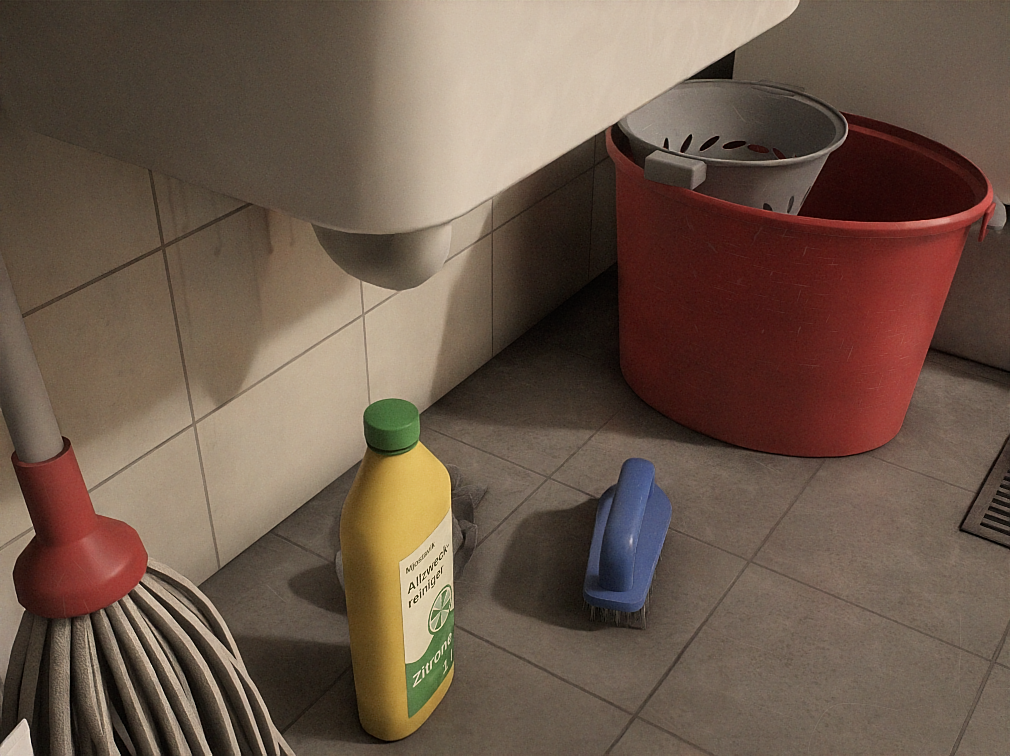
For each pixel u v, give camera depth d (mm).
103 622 632
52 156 710
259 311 913
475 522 1026
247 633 915
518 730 836
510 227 1194
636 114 1126
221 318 880
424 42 452
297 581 964
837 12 1184
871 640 910
